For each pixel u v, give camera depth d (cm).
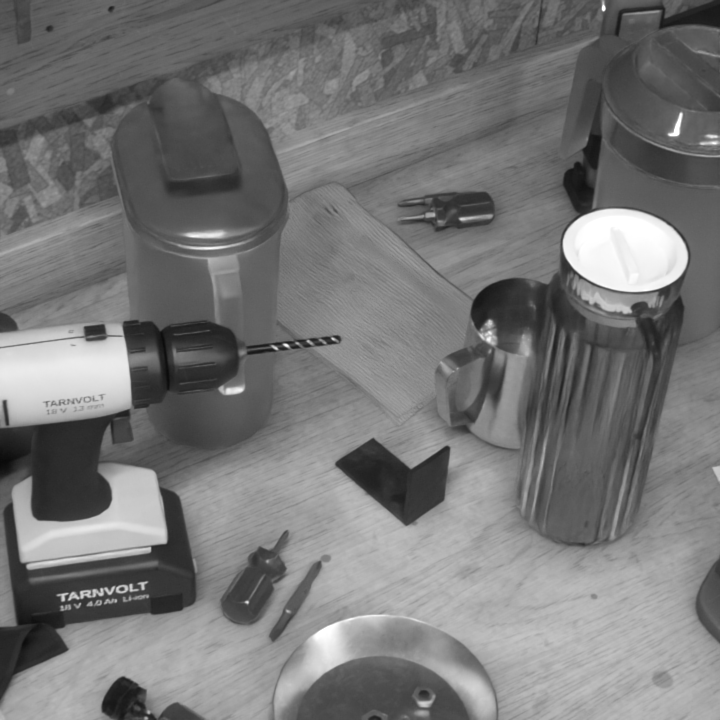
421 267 162.5
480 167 172.7
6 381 119.1
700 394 153.6
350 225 164.1
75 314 157.1
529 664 134.2
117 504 131.1
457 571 139.8
